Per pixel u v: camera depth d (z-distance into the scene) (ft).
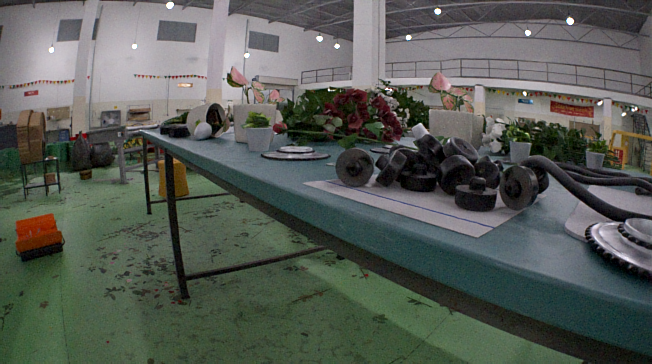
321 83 62.485
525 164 1.116
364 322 4.285
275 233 7.855
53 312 3.053
